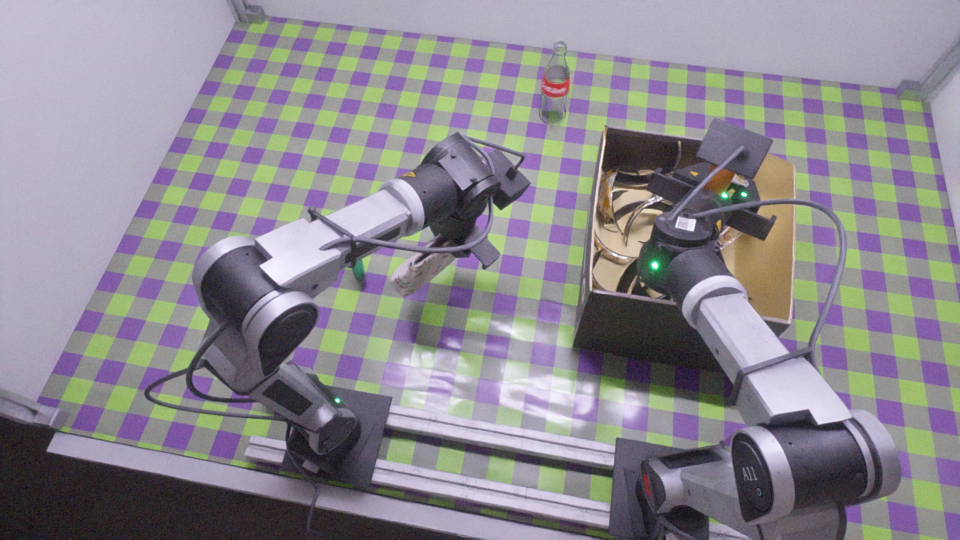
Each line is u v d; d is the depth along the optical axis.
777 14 1.089
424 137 1.151
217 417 0.913
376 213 0.560
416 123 1.167
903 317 0.964
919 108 1.158
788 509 0.415
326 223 0.536
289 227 0.521
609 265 1.011
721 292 0.542
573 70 1.222
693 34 1.158
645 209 1.060
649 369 0.933
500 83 1.210
